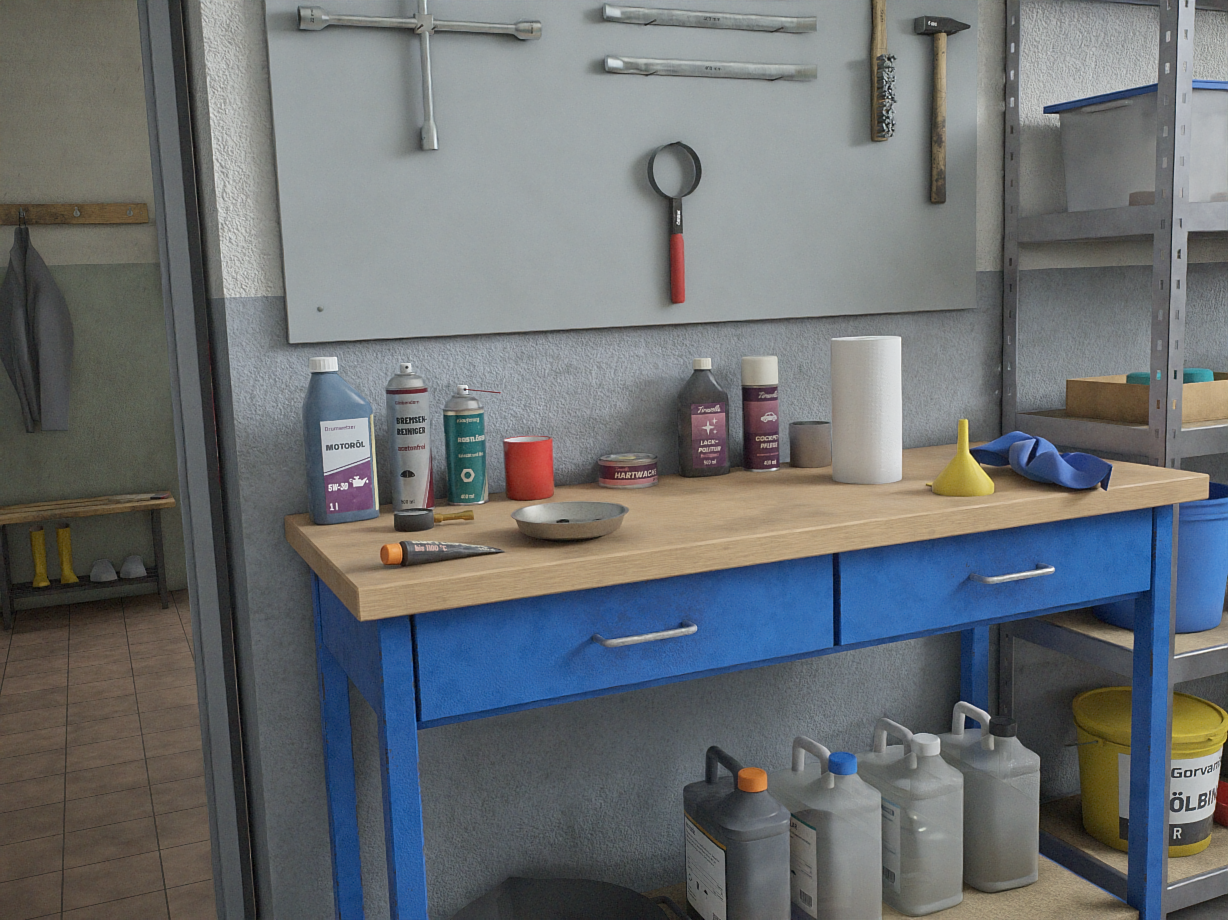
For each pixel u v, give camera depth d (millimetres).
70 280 4842
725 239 2056
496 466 1958
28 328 4703
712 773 1993
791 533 1571
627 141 1963
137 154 4889
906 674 2353
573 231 1943
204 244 1953
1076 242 2401
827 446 2090
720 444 2029
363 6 1770
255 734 1905
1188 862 2229
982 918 1987
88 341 4894
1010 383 2331
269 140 1759
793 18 2054
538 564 1433
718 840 1864
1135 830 1987
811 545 1586
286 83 1738
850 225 2155
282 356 1801
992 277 2327
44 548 4788
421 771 1968
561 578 1445
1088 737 2306
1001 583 1780
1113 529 1859
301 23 1710
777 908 1860
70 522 4945
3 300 4742
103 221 4846
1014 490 1797
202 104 1797
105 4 4780
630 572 1481
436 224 1851
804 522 1618
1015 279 2293
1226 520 2183
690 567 1515
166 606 4834
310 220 1774
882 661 2325
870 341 1866
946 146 2220
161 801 2963
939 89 2173
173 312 1920
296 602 1852
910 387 2279
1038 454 1870
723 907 1870
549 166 1914
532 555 1478
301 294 1781
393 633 1409
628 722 2114
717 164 2034
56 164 4774
